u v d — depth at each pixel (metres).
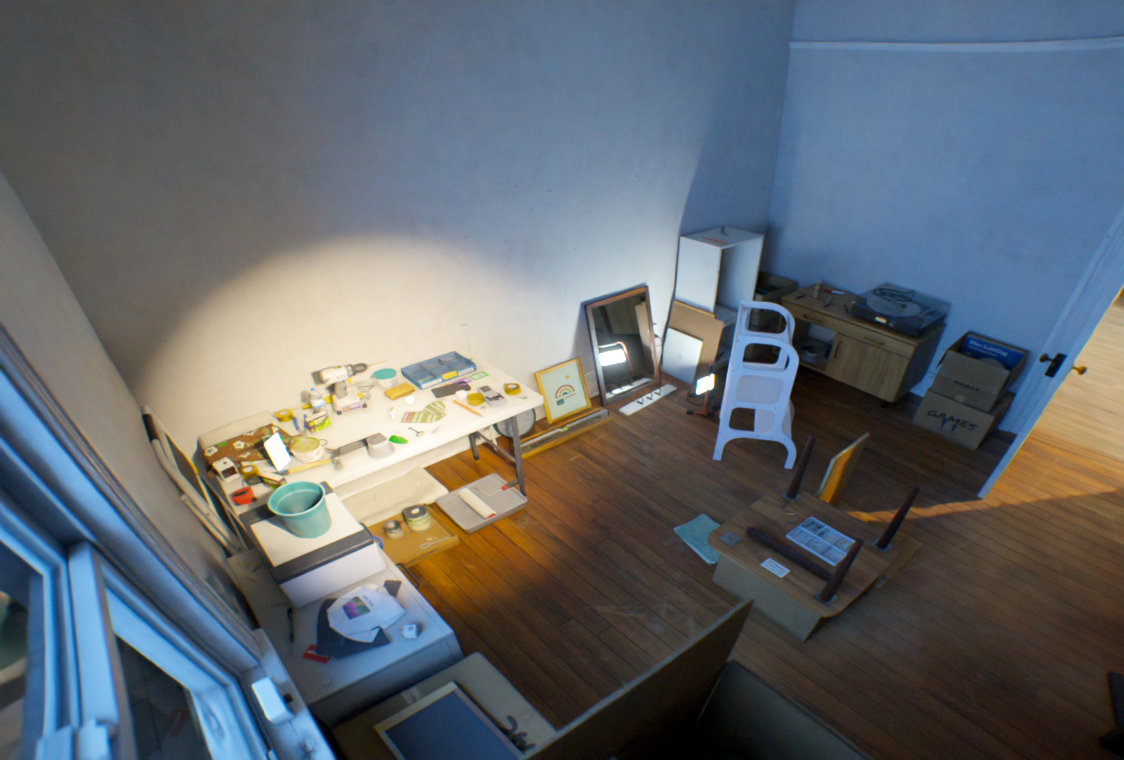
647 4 2.394
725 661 0.918
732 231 3.425
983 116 2.538
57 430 0.786
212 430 2.243
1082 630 1.967
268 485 1.907
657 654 2.029
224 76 1.633
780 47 3.046
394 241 2.327
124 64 1.463
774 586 1.895
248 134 1.774
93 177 1.562
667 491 2.838
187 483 1.792
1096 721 1.683
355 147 2.021
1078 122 2.271
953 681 1.829
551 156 2.558
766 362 3.927
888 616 2.102
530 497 2.834
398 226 2.302
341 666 1.426
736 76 2.965
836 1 2.769
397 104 2.023
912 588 2.213
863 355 3.249
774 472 2.928
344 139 1.981
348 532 1.683
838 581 1.731
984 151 2.612
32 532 0.770
